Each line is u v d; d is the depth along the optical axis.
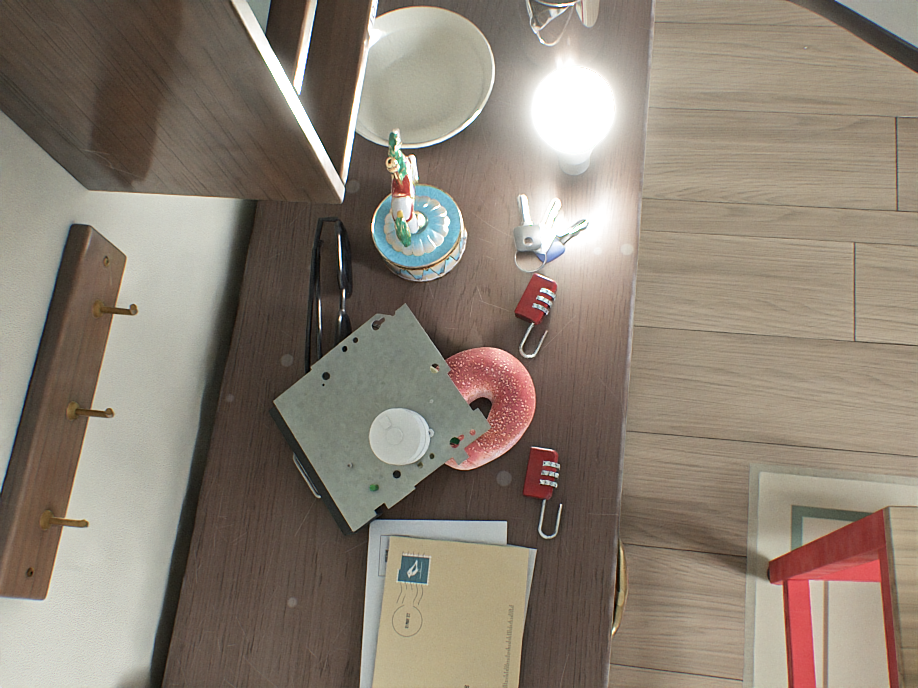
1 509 0.517
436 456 0.685
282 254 0.801
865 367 1.508
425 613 0.691
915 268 1.546
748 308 1.561
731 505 1.469
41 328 0.547
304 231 0.805
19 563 0.520
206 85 0.447
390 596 0.697
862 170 1.608
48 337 0.546
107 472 0.633
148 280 0.669
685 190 1.638
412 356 0.699
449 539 0.707
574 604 0.686
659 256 1.607
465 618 0.687
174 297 0.711
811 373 1.515
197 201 0.737
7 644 0.538
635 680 1.410
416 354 0.698
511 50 0.833
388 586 0.700
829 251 1.573
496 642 0.679
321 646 0.699
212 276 0.775
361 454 0.704
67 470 0.560
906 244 1.560
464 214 0.791
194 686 0.702
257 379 0.769
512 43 0.835
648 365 1.553
